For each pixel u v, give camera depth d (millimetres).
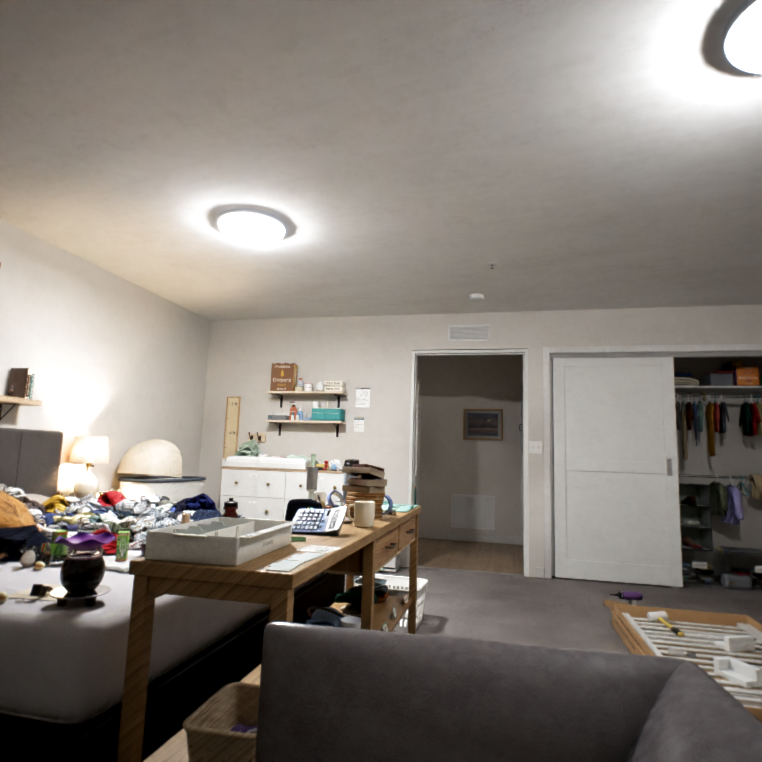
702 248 3493
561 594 4146
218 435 5618
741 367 4962
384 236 3468
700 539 4980
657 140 2354
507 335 5086
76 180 2873
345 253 3780
